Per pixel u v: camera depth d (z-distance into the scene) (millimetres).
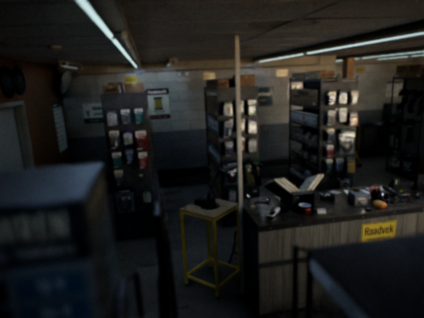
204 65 7137
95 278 671
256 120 5117
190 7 1830
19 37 2623
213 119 5727
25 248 628
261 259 3096
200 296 3724
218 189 5649
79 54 4349
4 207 605
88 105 6909
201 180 7699
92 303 676
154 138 7300
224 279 4017
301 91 5910
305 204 3305
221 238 5046
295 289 1185
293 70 7494
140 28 2455
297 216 3191
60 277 652
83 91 6839
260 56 6653
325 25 2749
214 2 1712
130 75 6925
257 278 3195
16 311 652
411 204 3347
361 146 9310
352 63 5233
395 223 3262
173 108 7226
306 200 3466
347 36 3700
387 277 955
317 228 3125
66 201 621
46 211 619
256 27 2696
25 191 686
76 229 636
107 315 767
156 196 1278
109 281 835
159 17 2073
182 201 6655
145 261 4502
